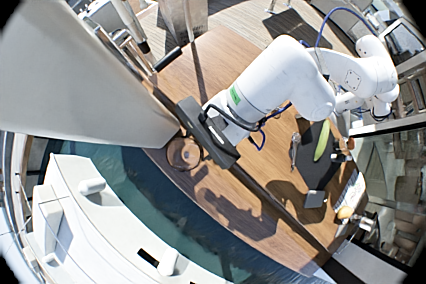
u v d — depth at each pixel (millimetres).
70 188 1221
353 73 138
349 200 427
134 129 246
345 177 440
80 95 95
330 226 420
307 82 130
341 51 1455
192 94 468
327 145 451
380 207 1180
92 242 1094
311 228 423
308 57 107
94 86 105
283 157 450
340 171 443
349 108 459
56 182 1159
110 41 102
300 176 444
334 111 557
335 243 407
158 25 1458
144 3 223
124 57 139
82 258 1044
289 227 483
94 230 1086
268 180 444
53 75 52
